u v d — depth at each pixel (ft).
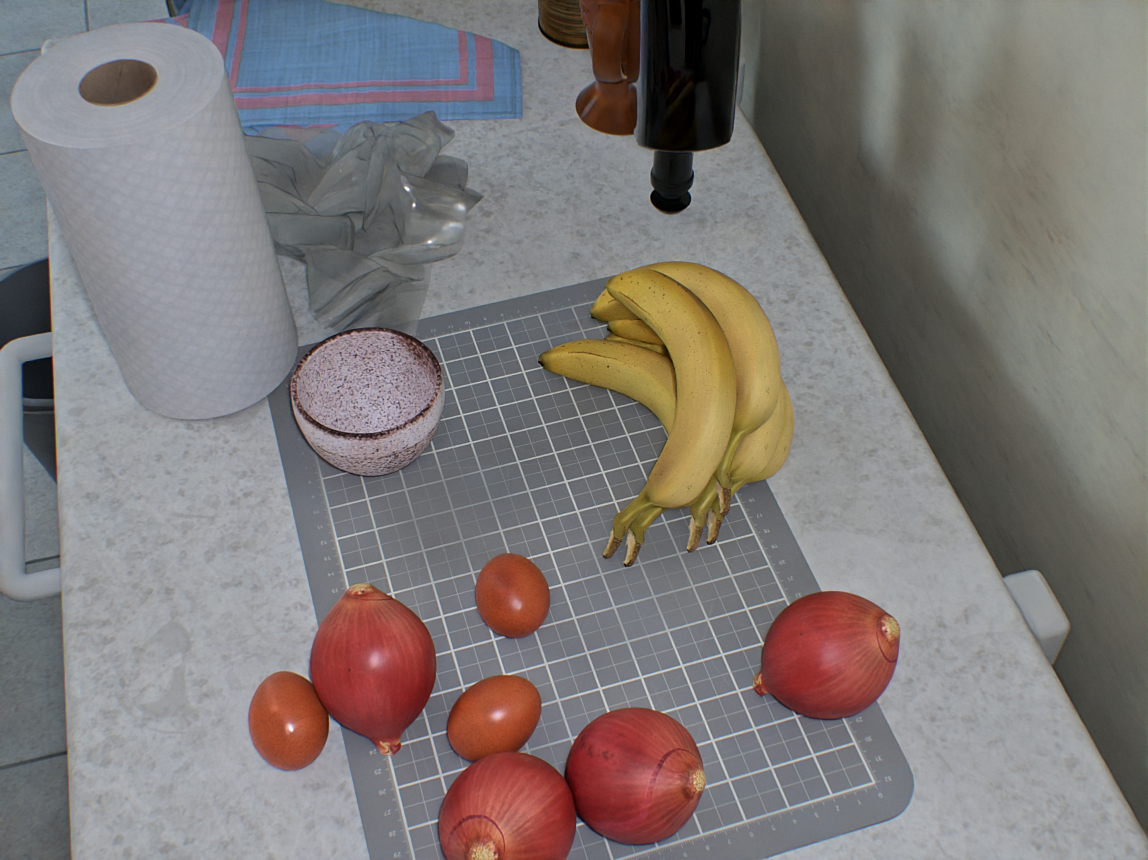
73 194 2.678
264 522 2.972
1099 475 3.040
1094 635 3.209
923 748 2.612
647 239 3.514
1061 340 3.079
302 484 3.025
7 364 3.373
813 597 2.566
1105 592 3.120
